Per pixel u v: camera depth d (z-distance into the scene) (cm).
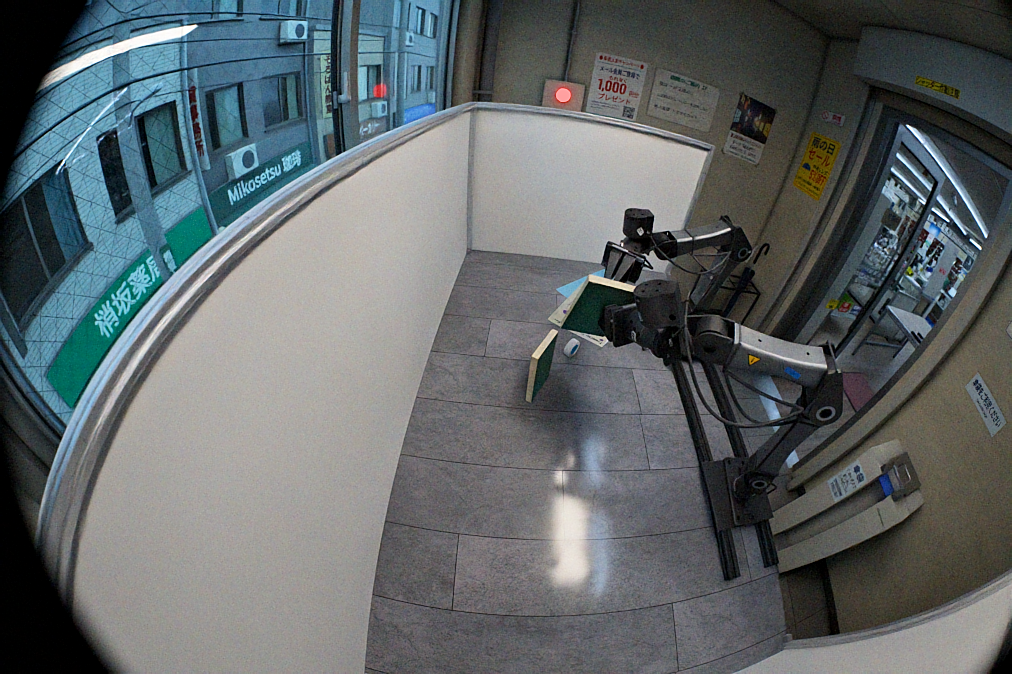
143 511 6.5
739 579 51.9
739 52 122.6
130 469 6.6
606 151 109.7
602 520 63.3
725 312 221.2
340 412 40.7
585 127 103.6
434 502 61.0
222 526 14.5
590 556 56.8
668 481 71.8
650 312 48.5
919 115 59.9
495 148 108.5
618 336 59.8
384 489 56.8
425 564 50.4
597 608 48.1
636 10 114.0
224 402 18.0
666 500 67.9
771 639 38.4
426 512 58.9
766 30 108.5
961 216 243.4
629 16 116.9
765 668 29.7
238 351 20.2
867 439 102.1
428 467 66.8
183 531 9.8
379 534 51.5
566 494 67.2
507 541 57.4
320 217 31.6
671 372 100.0
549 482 69.0
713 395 94.7
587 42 129.1
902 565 54.4
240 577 14.3
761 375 211.8
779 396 197.5
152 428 9.5
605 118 99.4
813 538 91.8
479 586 49.2
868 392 210.8
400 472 64.4
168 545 7.7
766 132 154.6
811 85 125.6
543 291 122.3
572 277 132.2
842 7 58.3
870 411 104.0
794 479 139.0
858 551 83.2
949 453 53.0
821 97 124.4
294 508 26.6
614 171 115.1
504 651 39.4
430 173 70.9
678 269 230.1
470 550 54.6
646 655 39.8
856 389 211.9
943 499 48.4
